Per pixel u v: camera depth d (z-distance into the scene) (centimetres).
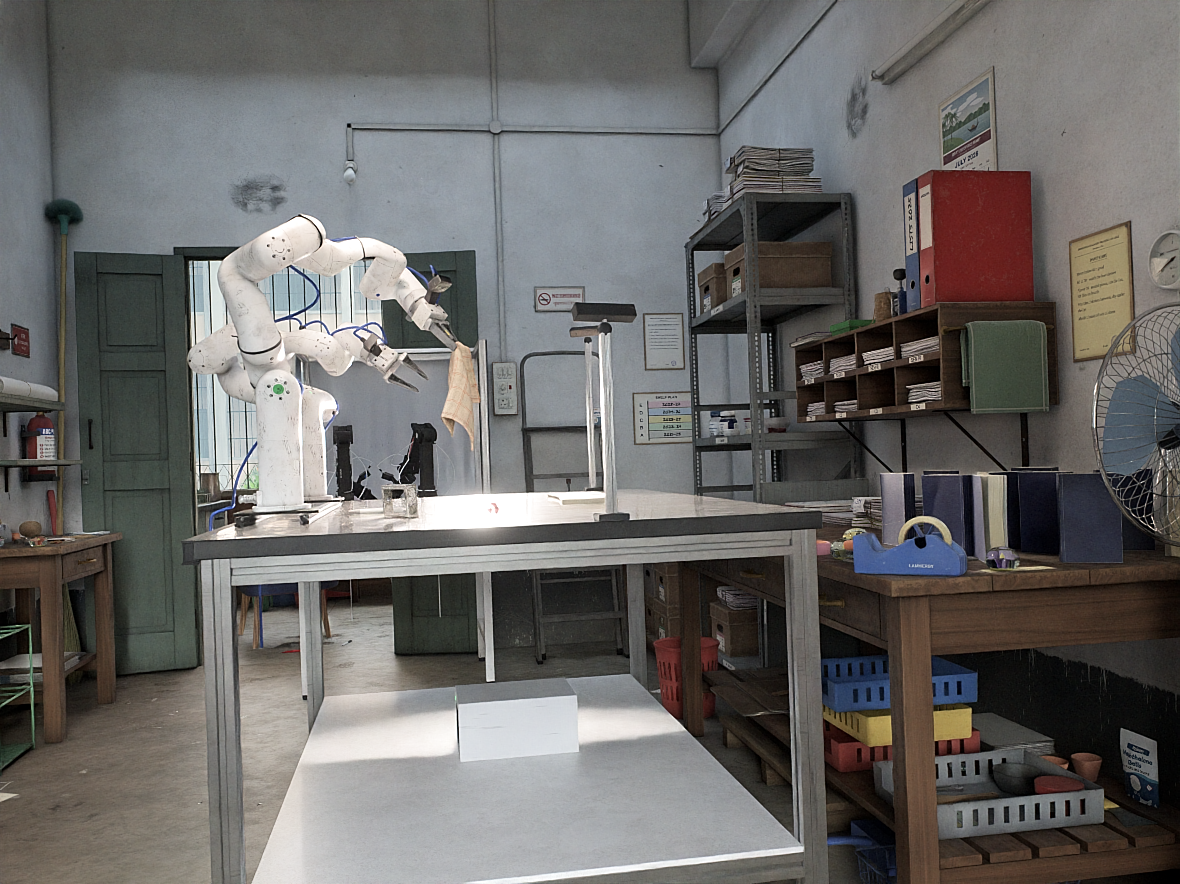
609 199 540.7
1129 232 233.0
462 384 240.8
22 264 455.3
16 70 456.1
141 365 493.4
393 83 523.2
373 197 520.8
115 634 487.9
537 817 212.5
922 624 186.4
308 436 275.7
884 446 363.7
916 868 185.7
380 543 178.1
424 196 525.0
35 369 466.1
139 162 502.7
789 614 195.6
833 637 371.2
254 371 228.7
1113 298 239.1
